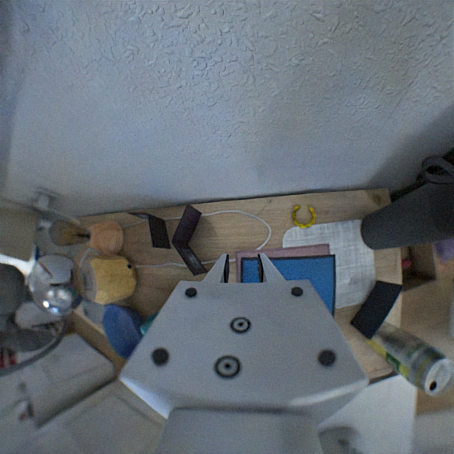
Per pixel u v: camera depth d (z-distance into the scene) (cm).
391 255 19.3
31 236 25.7
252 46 6.9
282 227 27.9
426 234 8.5
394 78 5.6
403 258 42.0
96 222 44.9
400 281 17.0
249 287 7.3
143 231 36.9
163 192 31.0
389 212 15.0
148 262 33.9
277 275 10.6
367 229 20.3
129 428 41.7
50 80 5.5
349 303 19.9
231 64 8.3
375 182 23.6
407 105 7.0
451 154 8.3
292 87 9.7
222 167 22.2
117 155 17.8
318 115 12.0
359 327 15.5
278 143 16.7
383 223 16.1
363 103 9.2
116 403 60.5
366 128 11.9
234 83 9.8
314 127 13.6
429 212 7.8
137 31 5.1
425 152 11.4
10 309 10.0
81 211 46.1
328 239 24.6
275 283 7.4
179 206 35.7
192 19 5.0
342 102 9.9
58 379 46.2
